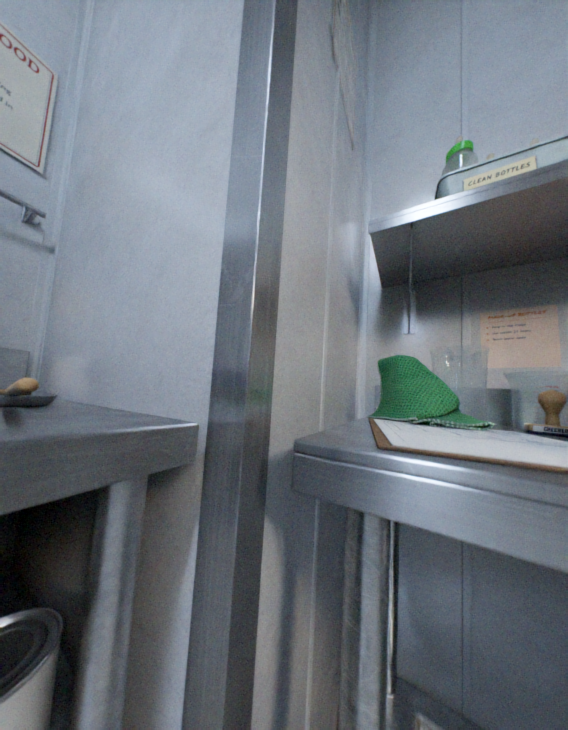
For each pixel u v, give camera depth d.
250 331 0.235
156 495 0.286
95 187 0.493
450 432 0.294
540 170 0.354
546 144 0.380
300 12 0.328
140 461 0.179
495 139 0.632
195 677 0.225
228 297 0.255
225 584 0.219
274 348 0.275
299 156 0.333
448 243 0.518
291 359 0.320
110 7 0.563
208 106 0.314
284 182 0.291
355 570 0.206
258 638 0.257
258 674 0.258
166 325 0.312
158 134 0.377
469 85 0.677
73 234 0.532
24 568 0.478
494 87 0.645
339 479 0.177
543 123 0.585
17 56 0.527
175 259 0.317
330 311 0.477
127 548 0.205
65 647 0.361
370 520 0.204
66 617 0.369
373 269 0.763
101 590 0.194
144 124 0.406
